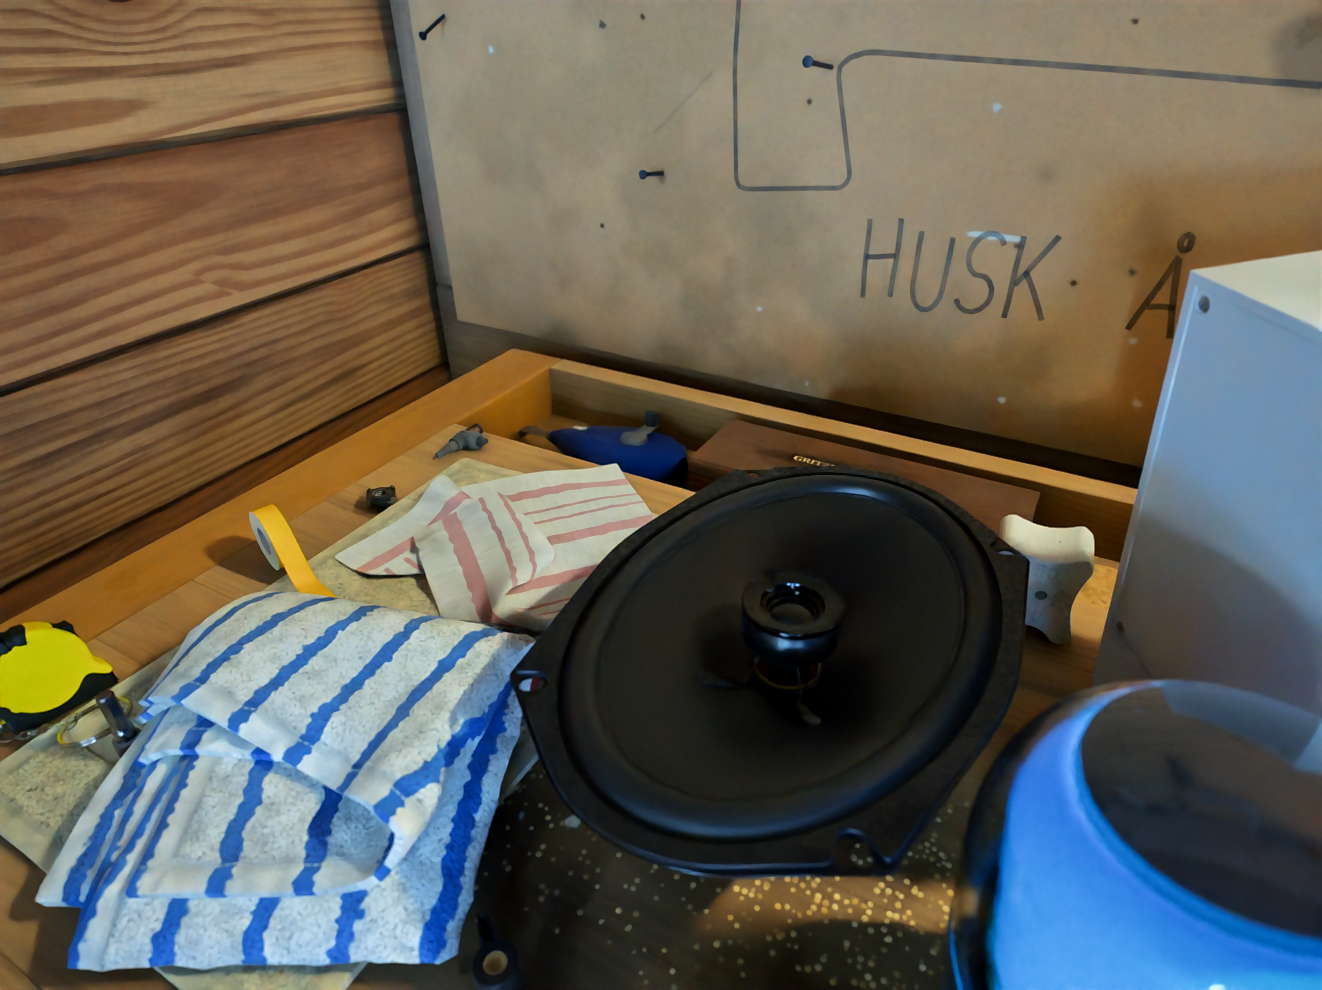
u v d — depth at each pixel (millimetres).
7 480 529
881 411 644
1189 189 468
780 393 682
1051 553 390
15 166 493
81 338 547
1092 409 552
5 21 469
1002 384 574
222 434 656
